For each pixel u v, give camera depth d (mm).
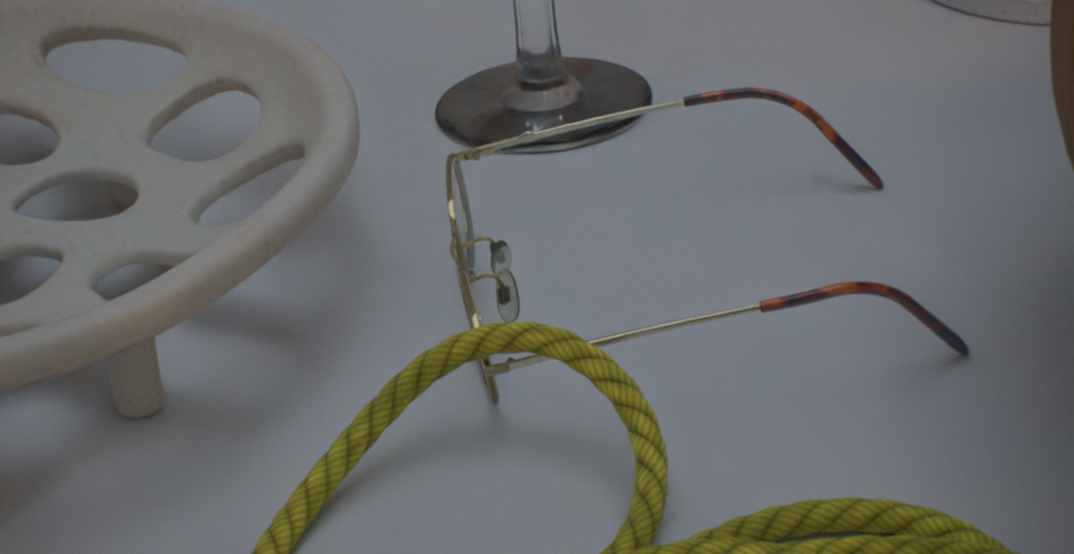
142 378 616
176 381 639
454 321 653
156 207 682
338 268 687
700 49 803
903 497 556
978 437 576
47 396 638
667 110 762
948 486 558
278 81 699
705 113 757
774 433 586
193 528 574
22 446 616
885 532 542
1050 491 552
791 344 624
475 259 684
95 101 738
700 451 583
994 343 614
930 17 809
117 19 746
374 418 579
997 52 777
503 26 839
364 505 576
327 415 615
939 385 599
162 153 771
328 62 685
